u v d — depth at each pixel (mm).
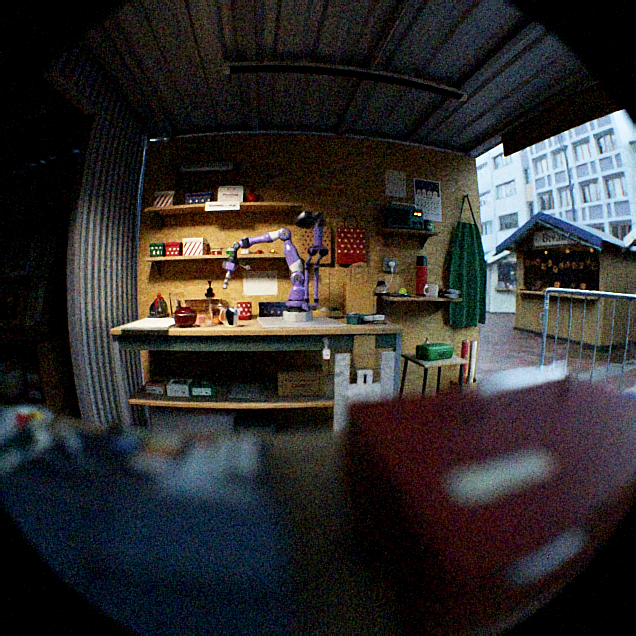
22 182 1496
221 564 102
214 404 1579
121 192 1648
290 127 2043
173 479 145
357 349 1541
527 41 832
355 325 1616
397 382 1597
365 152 2062
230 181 1970
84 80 903
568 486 126
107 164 1403
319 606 146
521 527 107
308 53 1238
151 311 1771
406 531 143
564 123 1189
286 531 226
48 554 71
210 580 98
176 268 1983
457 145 2176
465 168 2167
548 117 1300
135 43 913
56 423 350
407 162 2106
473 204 2203
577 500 111
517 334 6692
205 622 74
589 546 109
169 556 100
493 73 1186
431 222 2059
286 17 937
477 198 2204
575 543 96
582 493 115
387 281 2173
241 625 76
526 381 237
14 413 313
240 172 1971
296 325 1522
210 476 148
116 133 1405
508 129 1678
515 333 6842
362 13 916
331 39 1104
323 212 2071
